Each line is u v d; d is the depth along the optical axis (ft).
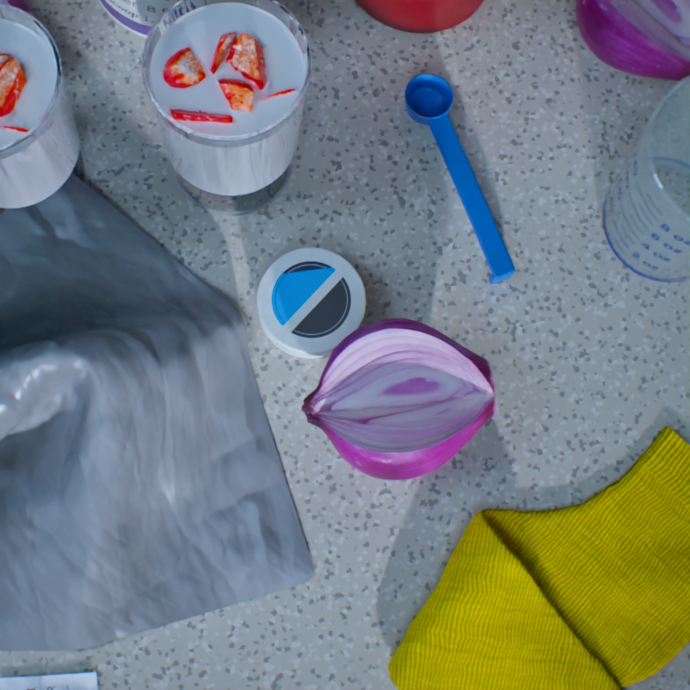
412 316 2.021
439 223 2.061
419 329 1.825
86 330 1.956
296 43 1.762
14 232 2.035
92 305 2.018
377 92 2.123
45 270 2.035
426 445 1.774
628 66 2.005
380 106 2.116
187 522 1.931
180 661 1.881
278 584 1.901
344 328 1.958
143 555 1.900
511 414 1.978
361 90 2.124
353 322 1.960
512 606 1.846
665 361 1.997
